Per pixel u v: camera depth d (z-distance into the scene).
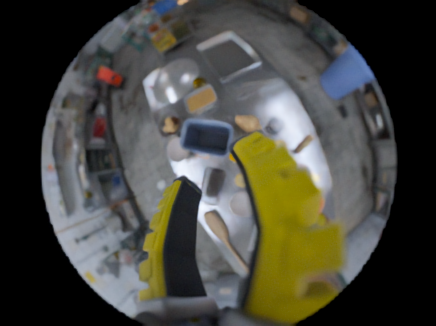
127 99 1.710
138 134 1.673
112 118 1.873
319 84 0.984
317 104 1.044
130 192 1.743
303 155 0.471
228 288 1.136
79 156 1.159
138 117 1.651
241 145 0.057
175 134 0.569
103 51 1.380
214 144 0.559
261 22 0.985
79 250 0.546
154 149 1.610
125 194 1.618
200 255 1.637
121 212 1.496
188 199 0.067
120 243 1.301
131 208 1.610
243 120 0.444
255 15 0.964
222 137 0.548
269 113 0.491
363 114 0.790
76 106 1.135
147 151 1.648
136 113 1.659
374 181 0.794
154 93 0.601
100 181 1.537
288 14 0.678
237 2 0.934
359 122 0.847
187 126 0.455
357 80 0.413
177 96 0.569
